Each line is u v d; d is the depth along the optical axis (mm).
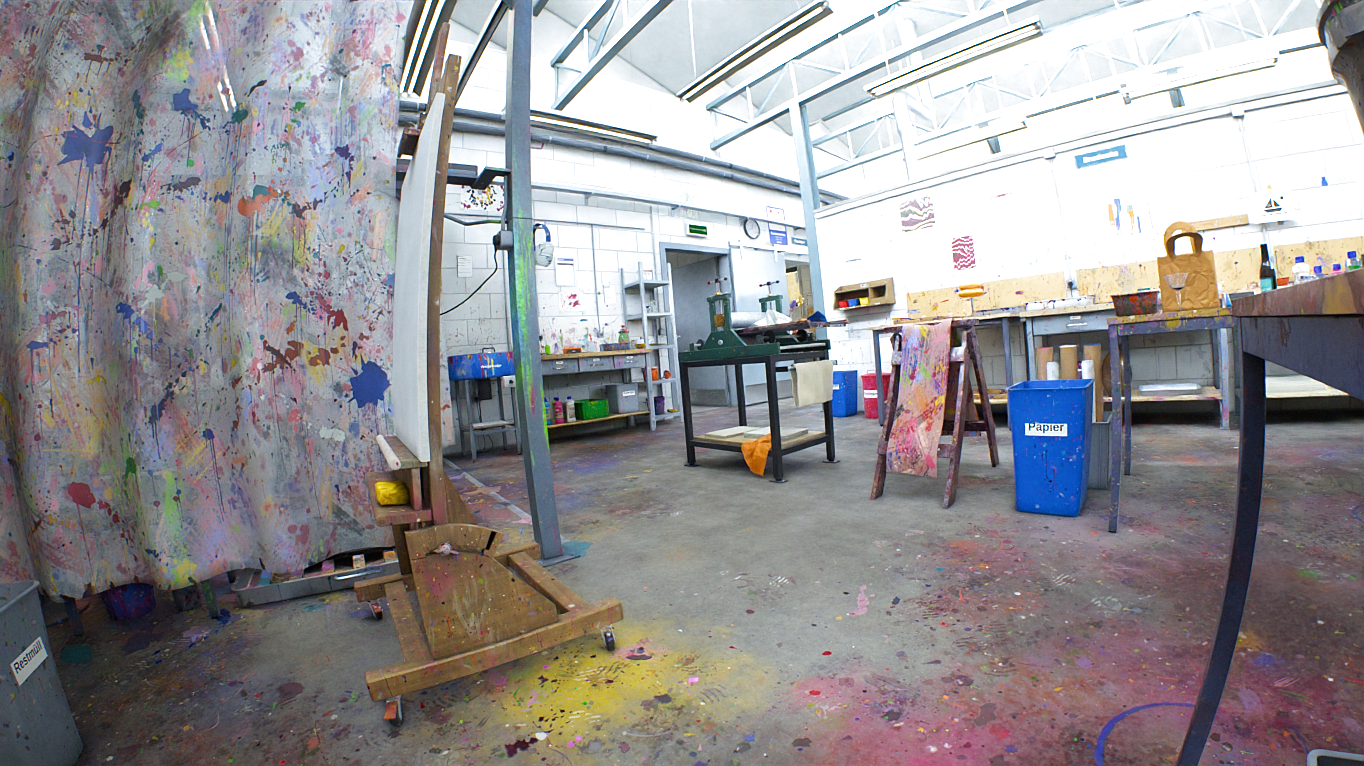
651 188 5787
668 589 1437
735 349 2819
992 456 2276
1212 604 755
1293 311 184
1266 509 1053
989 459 2459
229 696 743
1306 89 1615
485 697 899
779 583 1408
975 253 3836
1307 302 160
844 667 944
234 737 623
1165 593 873
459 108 4230
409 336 1002
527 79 1745
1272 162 1924
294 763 604
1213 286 1223
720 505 2276
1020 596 1075
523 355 1711
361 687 883
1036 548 1321
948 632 998
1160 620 784
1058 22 4152
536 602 1016
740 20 4705
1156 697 580
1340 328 127
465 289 4366
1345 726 289
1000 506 1746
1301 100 1667
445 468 3573
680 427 5037
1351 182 1504
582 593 1435
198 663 831
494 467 3545
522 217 1728
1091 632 838
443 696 890
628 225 5556
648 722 827
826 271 5112
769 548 1695
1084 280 3132
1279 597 659
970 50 3034
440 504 926
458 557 919
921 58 4892
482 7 4056
